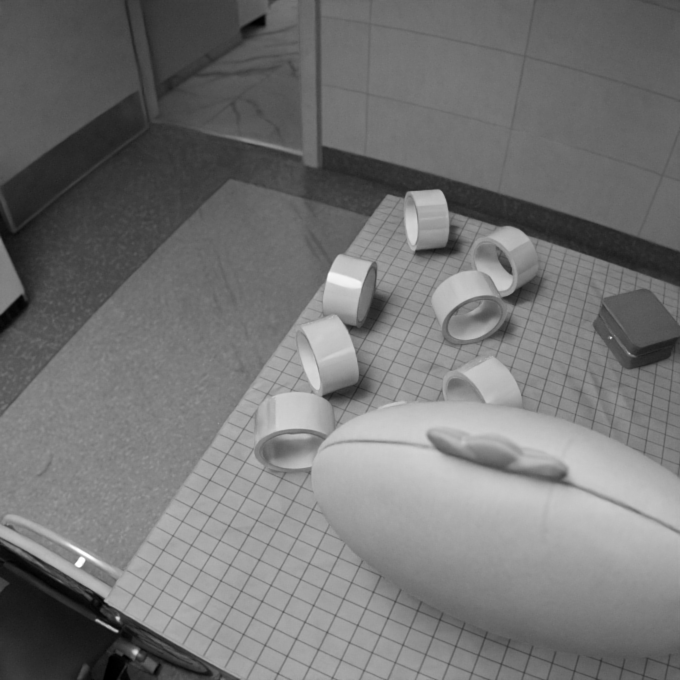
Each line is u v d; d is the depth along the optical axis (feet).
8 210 7.765
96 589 3.075
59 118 7.987
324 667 1.861
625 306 2.725
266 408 2.204
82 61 7.931
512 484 1.144
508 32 6.357
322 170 8.954
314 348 2.362
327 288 2.642
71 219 8.224
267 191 8.591
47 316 6.969
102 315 6.979
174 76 10.808
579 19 5.884
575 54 6.188
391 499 1.311
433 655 1.886
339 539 2.163
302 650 1.897
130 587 2.020
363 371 2.671
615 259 7.739
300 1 7.105
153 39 9.888
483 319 2.788
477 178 7.960
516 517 1.130
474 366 2.312
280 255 7.669
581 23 5.905
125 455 5.751
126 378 6.370
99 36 8.015
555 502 1.109
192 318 6.949
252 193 8.560
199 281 7.355
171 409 6.118
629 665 1.831
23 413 6.042
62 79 7.738
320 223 8.102
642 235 7.390
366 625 1.956
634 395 2.589
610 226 7.530
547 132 7.034
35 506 5.348
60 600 3.243
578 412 2.530
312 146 8.721
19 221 8.024
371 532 1.400
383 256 3.169
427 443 1.282
